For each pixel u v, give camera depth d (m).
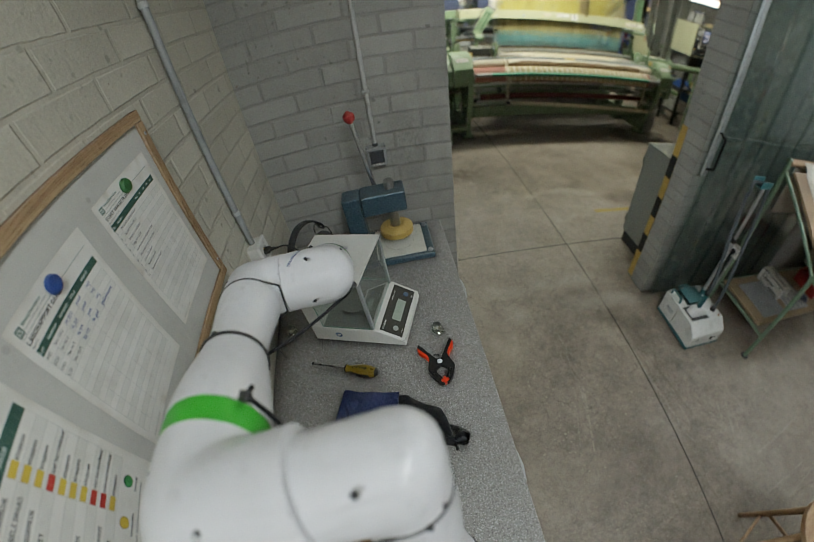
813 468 1.610
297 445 0.257
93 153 0.339
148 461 0.424
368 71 0.981
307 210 1.374
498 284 2.478
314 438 0.261
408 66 0.999
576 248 2.698
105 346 0.377
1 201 0.211
